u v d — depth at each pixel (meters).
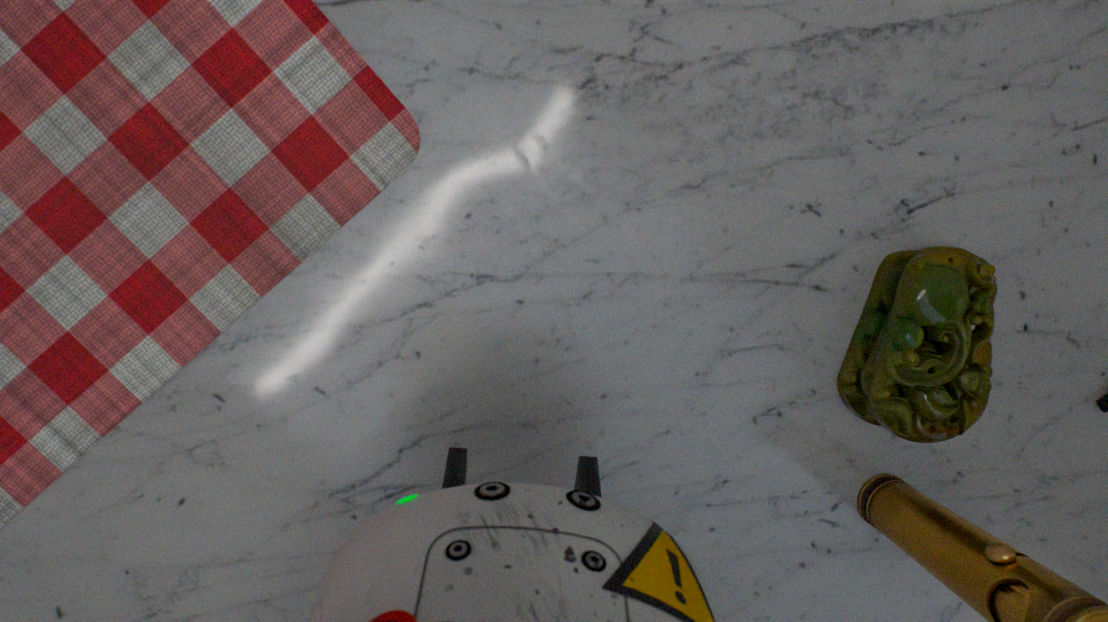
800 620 0.270
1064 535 0.278
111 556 0.240
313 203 0.230
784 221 0.249
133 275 0.227
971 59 0.249
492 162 0.236
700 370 0.253
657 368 0.251
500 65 0.232
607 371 0.250
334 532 0.247
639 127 0.240
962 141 0.252
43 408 0.230
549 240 0.241
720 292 0.250
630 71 0.237
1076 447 0.273
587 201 0.241
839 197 0.250
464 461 0.165
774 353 0.255
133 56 0.219
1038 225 0.260
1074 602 0.181
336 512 0.246
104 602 0.241
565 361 0.248
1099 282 0.265
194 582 0.244
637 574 0.124
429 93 0.231
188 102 0.222
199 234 0.228
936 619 0.277
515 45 0.232
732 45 0.239
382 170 0.231
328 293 0.236
